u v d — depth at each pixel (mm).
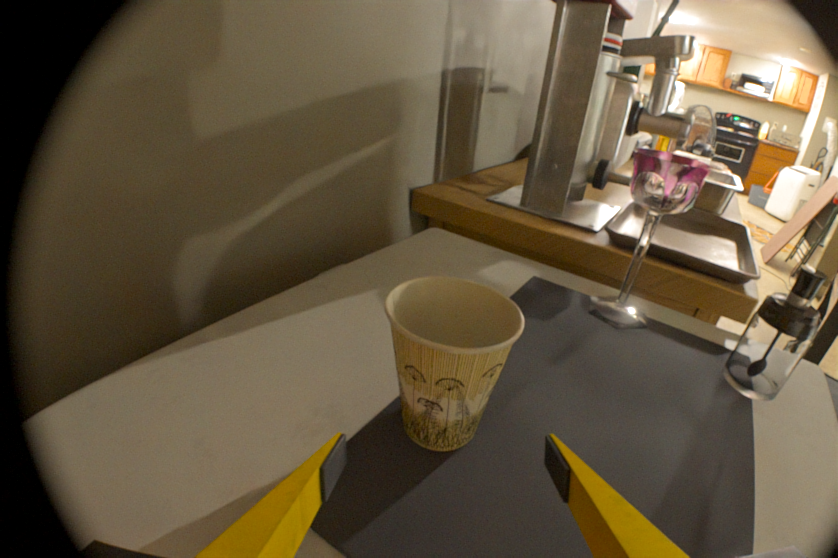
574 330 446
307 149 537
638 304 525
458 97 791
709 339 469
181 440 270
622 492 272
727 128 6038
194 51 363
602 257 616
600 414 337
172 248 427
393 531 233
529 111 1103
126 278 392
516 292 508
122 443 258
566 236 635
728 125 6011
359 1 505
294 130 507
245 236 505
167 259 426
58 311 339
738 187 845
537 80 1073
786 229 3285
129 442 260
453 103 785
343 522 234
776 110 5604
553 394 353
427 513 246
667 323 490
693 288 559
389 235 770
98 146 322
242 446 275
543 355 400
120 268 383
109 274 375
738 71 5679
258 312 416
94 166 326
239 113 434
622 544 98
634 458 299
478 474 275
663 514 258
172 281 440
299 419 303
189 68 366
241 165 463
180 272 445
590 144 667
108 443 255
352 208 657
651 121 932
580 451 301
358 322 421
